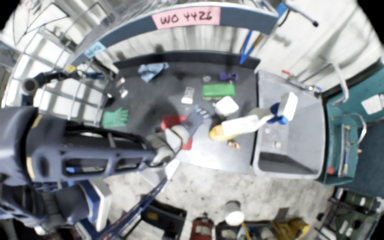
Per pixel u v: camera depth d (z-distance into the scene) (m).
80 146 0.060
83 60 0.181
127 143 0.135
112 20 0.130
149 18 0.097
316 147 0.309
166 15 0.093
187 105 0.443
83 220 0.197
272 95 0.477
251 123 0.137
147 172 1.182
